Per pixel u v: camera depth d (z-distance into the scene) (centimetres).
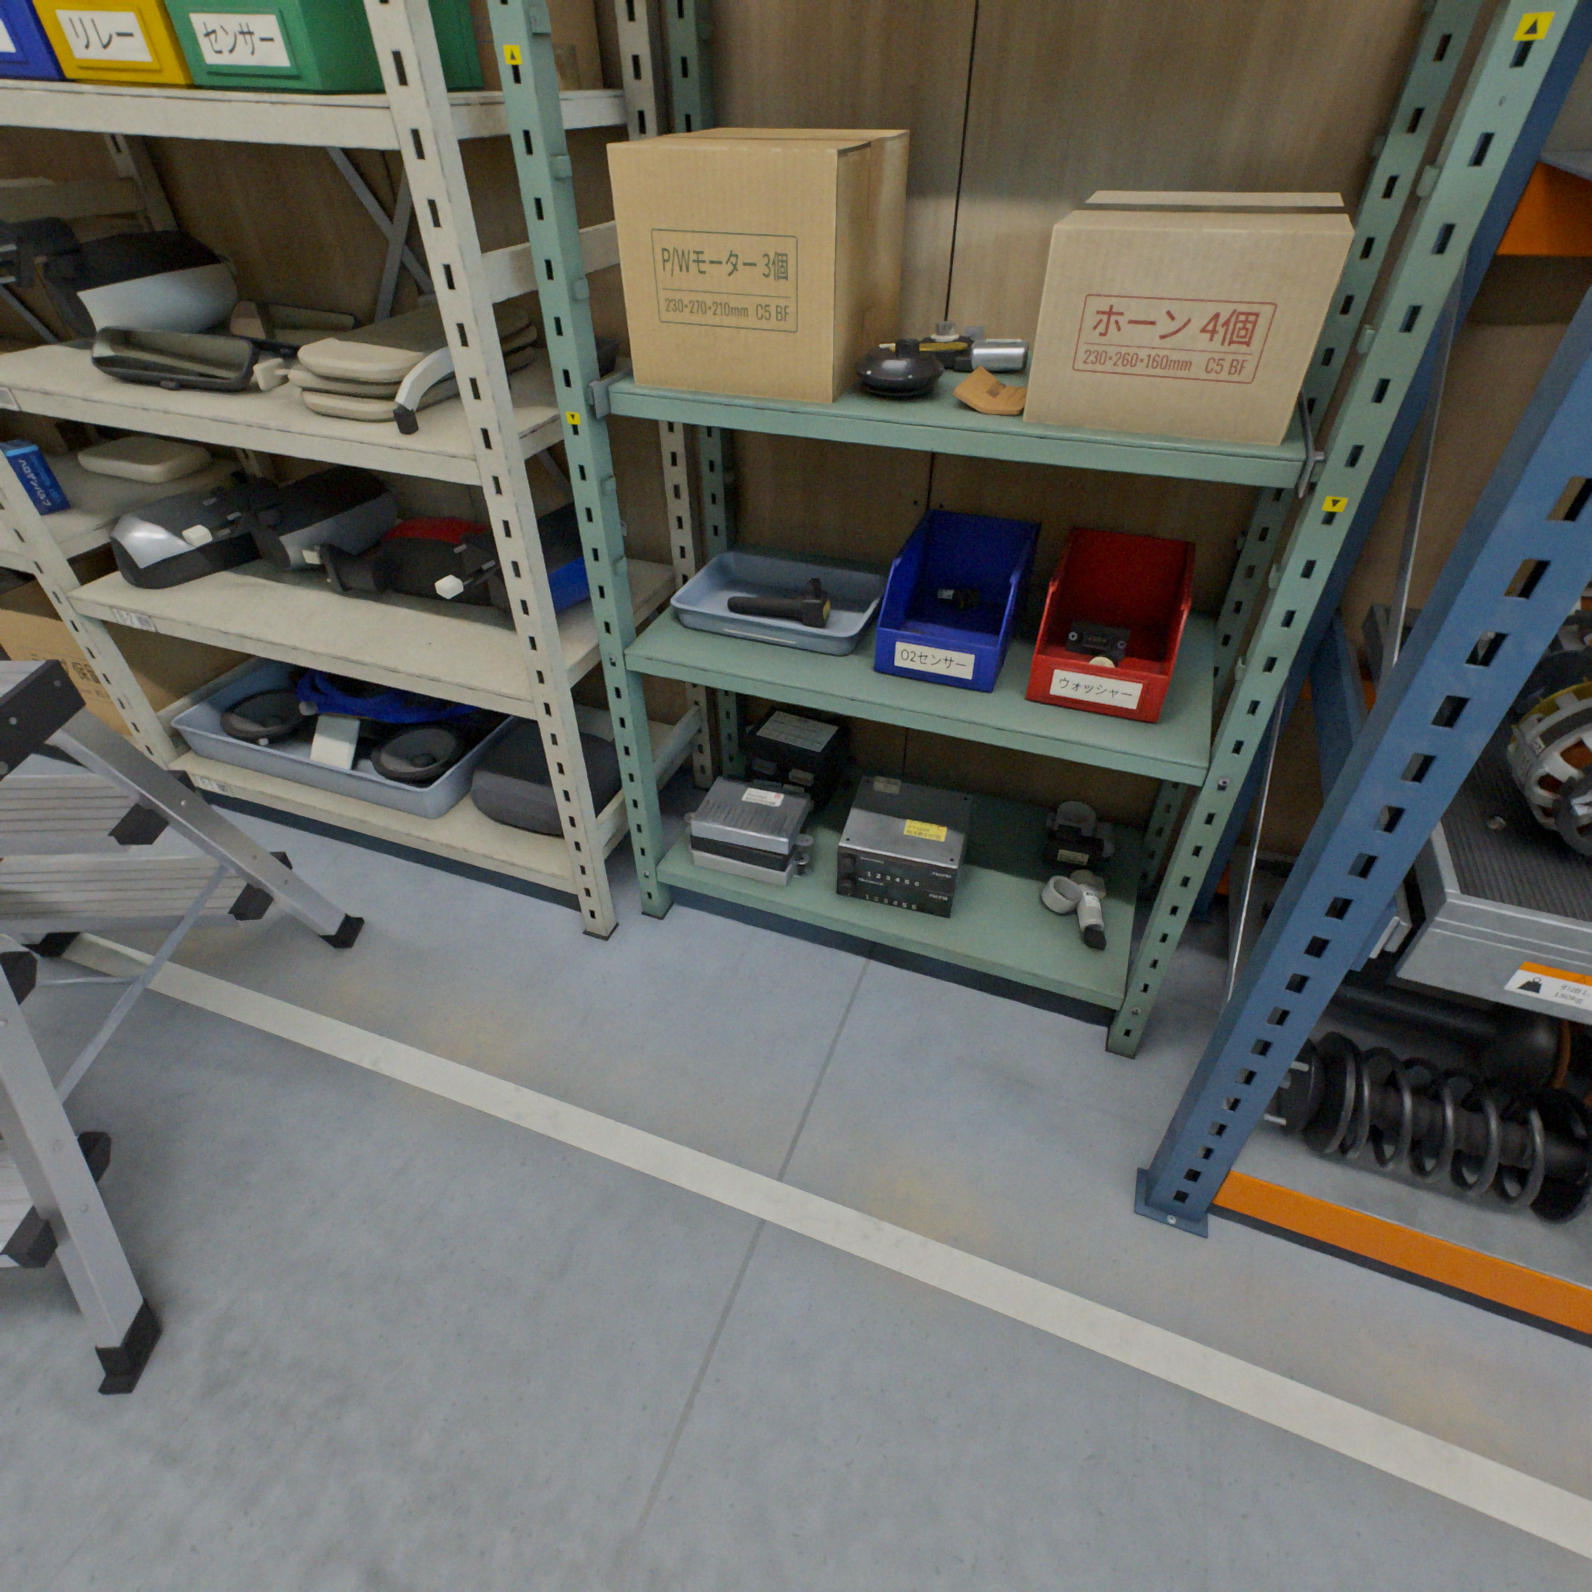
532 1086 125.5
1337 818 71.9
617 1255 107.7
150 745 162.1
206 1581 86.2
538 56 80.7
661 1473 91.4
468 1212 112.0
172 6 83.4
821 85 105.7
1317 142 93.7
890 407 92.1
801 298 88.1
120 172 142.0
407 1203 113.0
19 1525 89.9
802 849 143.7
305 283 146.6
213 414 109.6
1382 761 67.2
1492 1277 96.7
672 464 139.8
